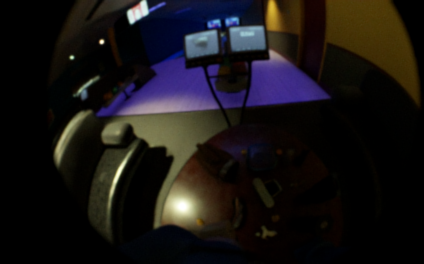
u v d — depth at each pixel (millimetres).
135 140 755
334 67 1407
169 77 3247
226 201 360
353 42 842
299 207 282
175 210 311
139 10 2012
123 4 1481
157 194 714
